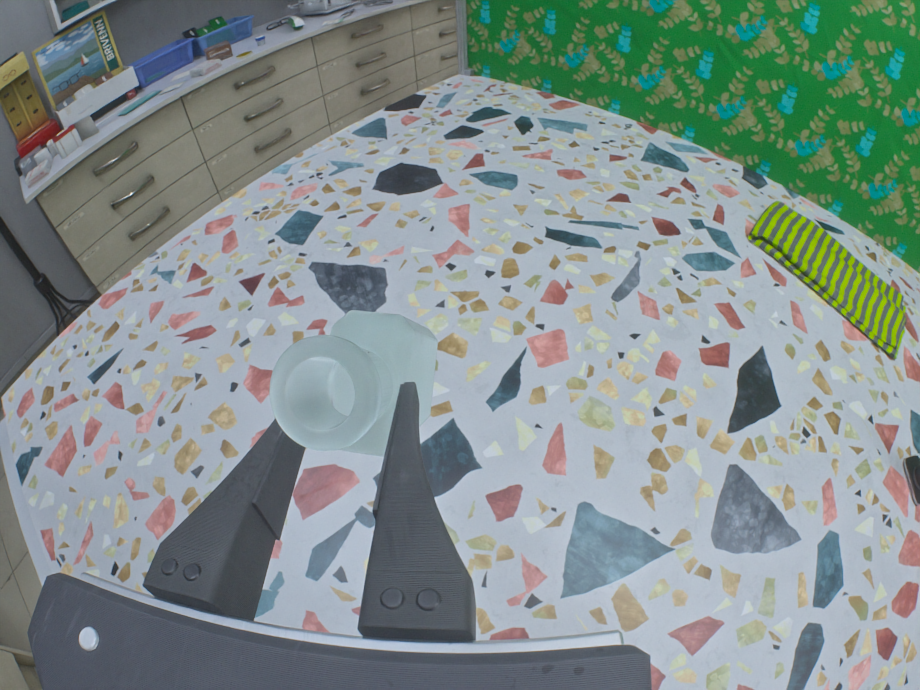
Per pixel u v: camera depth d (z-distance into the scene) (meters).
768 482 0.385
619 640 0.068
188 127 1.267
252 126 1.487
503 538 0.379
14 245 1.067
